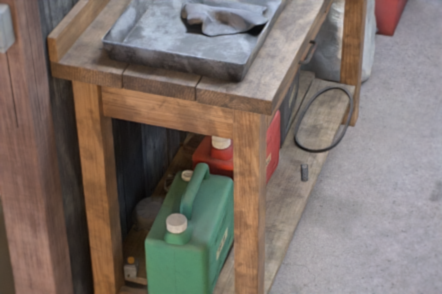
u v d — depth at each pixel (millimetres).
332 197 3355
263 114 2283
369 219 3271
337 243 3187
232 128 2419
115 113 2501
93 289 2897
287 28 2487
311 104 3472
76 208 2684
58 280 2645
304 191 3122
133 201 3071
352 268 3102
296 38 2452
